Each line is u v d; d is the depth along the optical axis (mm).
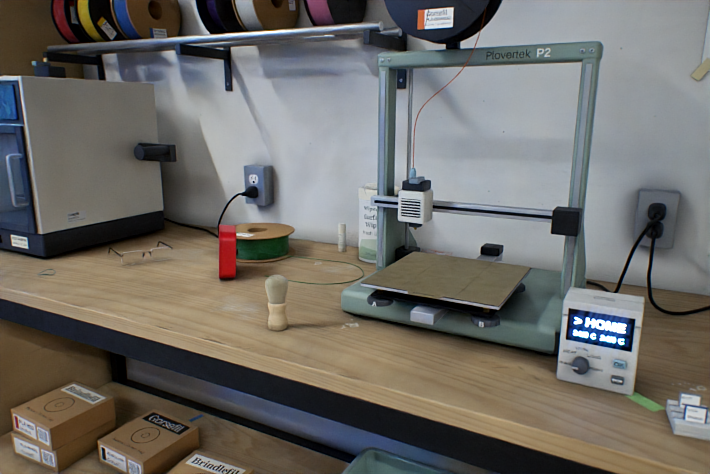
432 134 1409
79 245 1506
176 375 2084
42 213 1406
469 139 1366
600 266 1278
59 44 1912
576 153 930
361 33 1371
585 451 663
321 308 1094
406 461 1391
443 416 748
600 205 1252
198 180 1833
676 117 1149
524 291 1030
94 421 1743
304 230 1664
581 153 925
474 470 1545
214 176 1795
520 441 701
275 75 1604
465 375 822
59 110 1416
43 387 2001
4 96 1362
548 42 1237
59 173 1434
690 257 1187
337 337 956
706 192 1150
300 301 1133
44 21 1859
